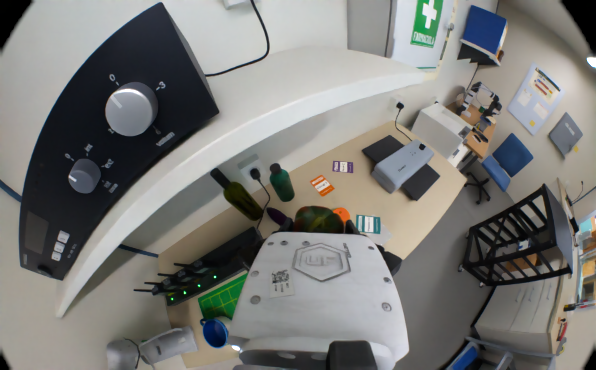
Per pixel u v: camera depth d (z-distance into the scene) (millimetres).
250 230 514
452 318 747
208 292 476
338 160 677
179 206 482
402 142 679
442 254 1067
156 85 56
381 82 119
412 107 783
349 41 301
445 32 186
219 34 184
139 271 435
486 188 1216
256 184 640
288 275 79
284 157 604
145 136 74
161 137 83
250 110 105
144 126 59
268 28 216
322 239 118
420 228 464
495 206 1070
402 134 708
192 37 161
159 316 397
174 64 54
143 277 439
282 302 61
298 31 245
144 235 457
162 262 564
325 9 207
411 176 536
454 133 580
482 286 735
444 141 670
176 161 92
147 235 468
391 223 498
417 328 820
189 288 444
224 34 189
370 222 513
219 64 239
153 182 87
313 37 271
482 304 672
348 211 551
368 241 113
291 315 54
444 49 410
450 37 331
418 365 630
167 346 265
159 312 410
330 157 694
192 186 458
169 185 94
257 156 500
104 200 75
